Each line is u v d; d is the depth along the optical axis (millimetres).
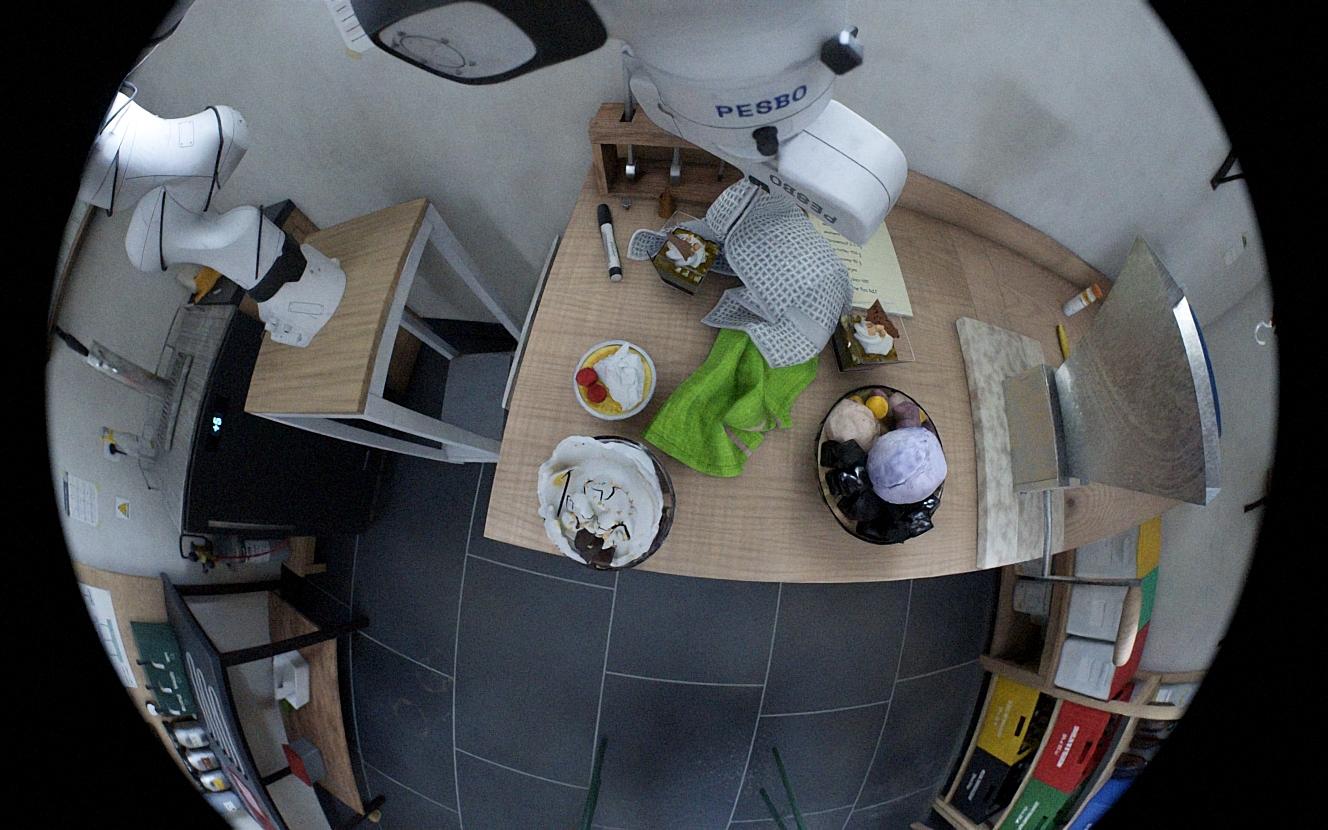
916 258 442
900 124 357
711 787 769
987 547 286
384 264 448
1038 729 455
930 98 300
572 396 368
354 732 719
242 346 482
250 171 411
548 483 234
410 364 1298
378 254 457
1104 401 181
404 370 1264
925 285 425
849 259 426
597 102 420
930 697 841
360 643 906
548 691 916
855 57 67
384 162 506
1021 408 313
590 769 799
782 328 349
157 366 337
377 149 470
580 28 68
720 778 786
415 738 773
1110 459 165
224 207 489
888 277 419
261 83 219
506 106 422
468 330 1331
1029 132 261
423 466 1181
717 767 807
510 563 1074
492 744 812
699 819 702
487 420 994
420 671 899
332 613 935
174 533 356
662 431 322
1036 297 433
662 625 1014
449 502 1139
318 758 458
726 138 129
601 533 213
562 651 974
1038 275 454
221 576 536
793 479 338
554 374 376
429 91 374
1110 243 321
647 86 168
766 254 331
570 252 433
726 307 394
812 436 353
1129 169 169
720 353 353
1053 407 263
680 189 464
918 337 396
